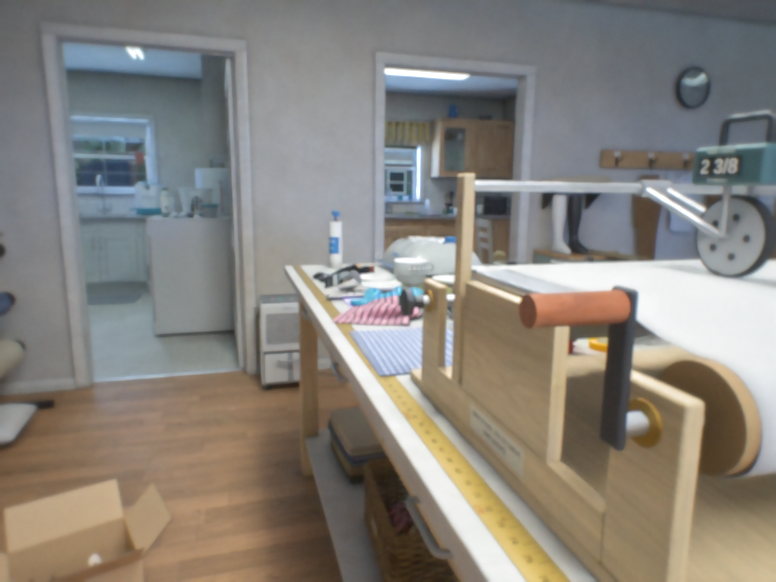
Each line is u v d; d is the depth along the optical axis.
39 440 2.623
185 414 2.941
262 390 3.306
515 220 4.011
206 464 2.408
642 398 0.379
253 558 1.797
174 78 6.572
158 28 3.112
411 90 7.203
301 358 2.221
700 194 4.389
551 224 4.051
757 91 4.372
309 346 2.222
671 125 4.199
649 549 0.378
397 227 7.081
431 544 0.657
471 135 7.415
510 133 7.572
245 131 3.321
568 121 3.945
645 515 0.381
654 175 4.188
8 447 2.551
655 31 4.020
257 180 3.405
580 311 0.334
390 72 5.813
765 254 0.592
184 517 2.018
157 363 3.800
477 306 0.635
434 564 1.352
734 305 0.502
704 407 0.382
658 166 4.208
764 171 0.570
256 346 3.565
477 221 5.720
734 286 0.575
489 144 7.511
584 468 0.583
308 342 2.217
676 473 0.352
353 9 3.393
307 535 1.919
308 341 2.217
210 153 4.327
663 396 0.360
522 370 0.539
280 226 3.493
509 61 3.740
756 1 3.816
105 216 6.060
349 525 1.684
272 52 3.303
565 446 0.633
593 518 0.438
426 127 7.454
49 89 3.000
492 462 0.612
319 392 3.284
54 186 3.100
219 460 2.444
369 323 1.261
